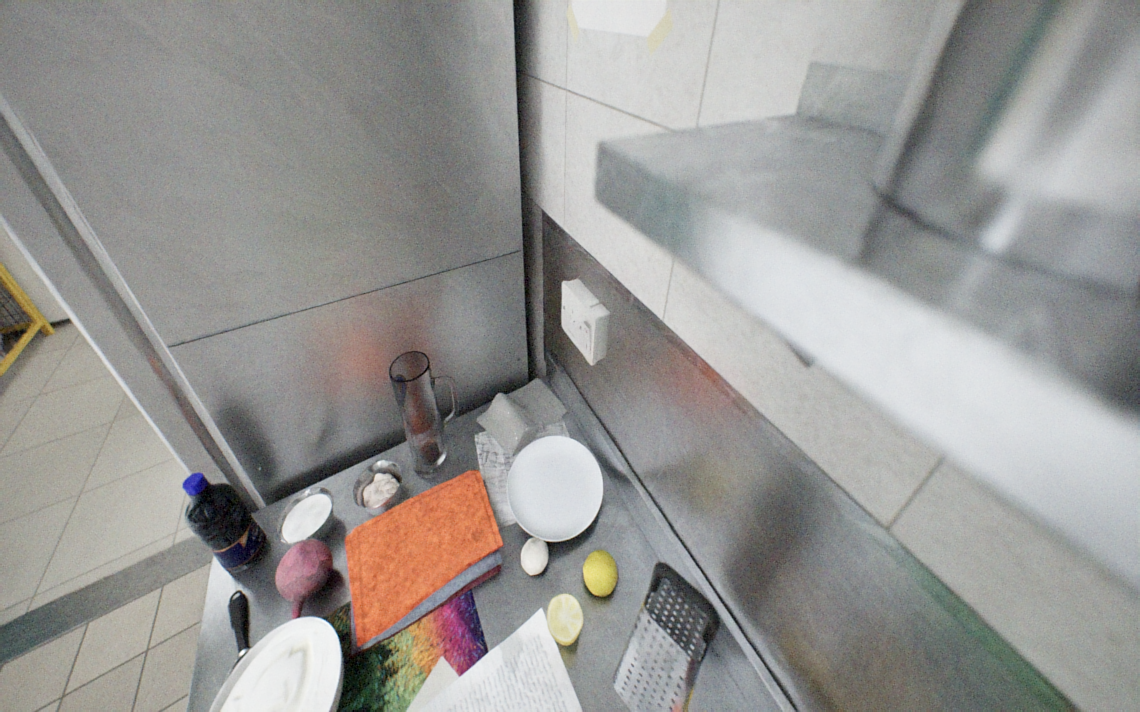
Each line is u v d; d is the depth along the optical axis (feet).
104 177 1.407
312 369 2.132
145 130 1.414
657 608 1.655
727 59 1.161
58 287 1.459
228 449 2.067
